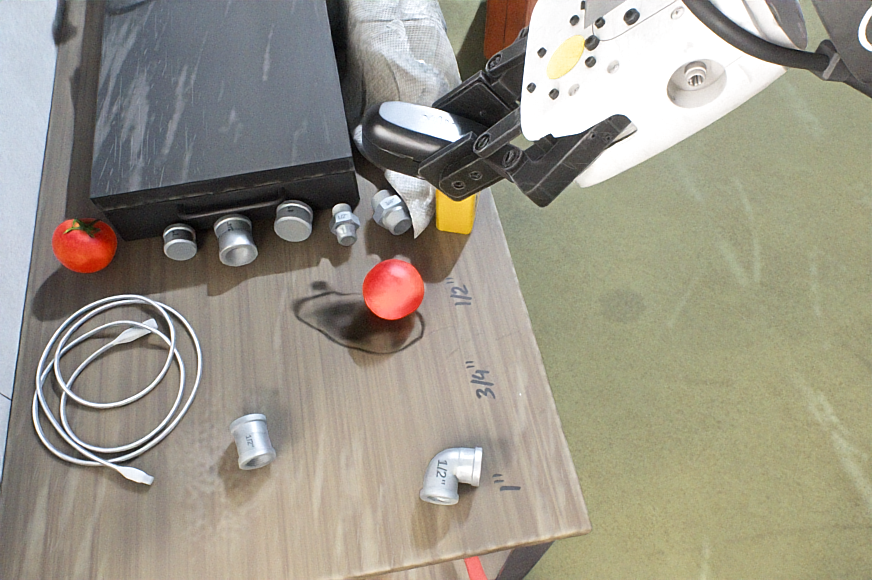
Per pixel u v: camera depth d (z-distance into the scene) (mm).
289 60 705
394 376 606
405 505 549
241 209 648
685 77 252
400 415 588
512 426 580
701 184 1839
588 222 1786
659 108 258
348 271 664
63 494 562
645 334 1616
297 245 682
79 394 607
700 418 1507
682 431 1493
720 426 1497
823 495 1415
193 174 633
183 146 649
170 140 654
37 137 754
